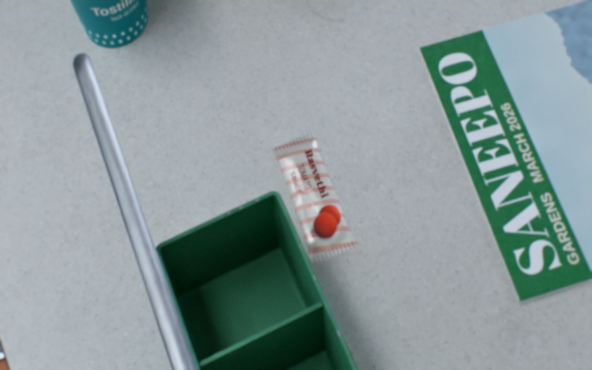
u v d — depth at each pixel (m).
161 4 0.743
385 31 0.713
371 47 0.706
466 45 0.694
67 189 0.655
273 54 0.708
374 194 0.637
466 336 0.578
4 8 0.752
